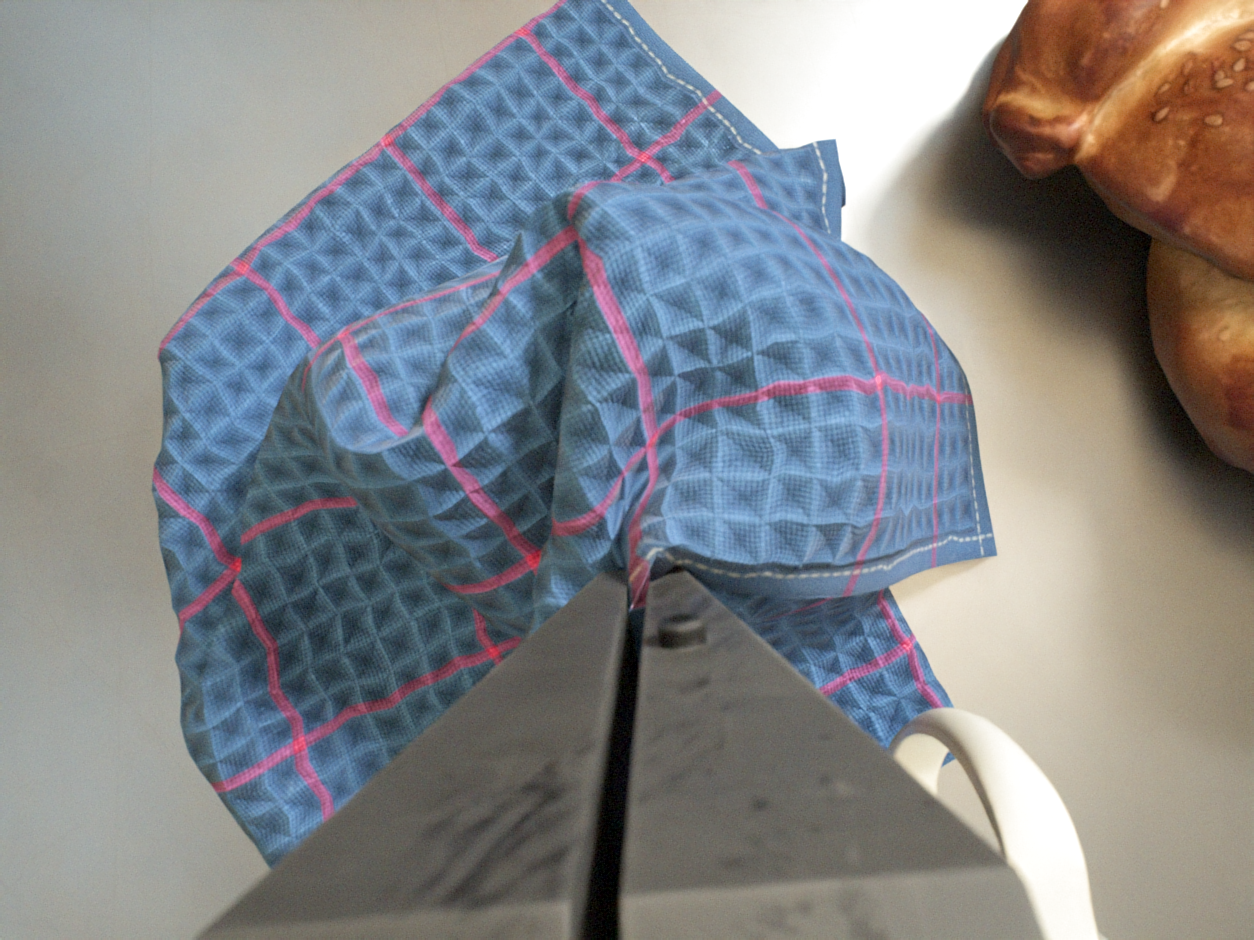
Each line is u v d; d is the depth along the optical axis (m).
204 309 0.193
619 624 0.111
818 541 0.140
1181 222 0.175
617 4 0.223
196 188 0.223
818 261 0.151
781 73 0.229
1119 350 0.217
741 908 0.052
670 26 0.232
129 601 0.206
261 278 0.198
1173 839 0.197
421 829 0.065
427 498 0.140
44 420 0.213
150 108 0.227
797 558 0.139
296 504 0.185
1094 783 0.199
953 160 0.225
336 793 0.183
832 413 0.141
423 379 0.148
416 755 0.078
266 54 0.230
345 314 0.205
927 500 0.185
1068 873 0.122
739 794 0.064
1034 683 0.203
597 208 0.132
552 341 0.141
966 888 0.051
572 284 0.142
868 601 0.187
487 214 0.215
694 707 0.081
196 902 0.194
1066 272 0.220
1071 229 0.222
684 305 0.132
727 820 0.061
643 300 0.130
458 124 0.213
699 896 0.053
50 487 0.210
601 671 0.094
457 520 0.144
